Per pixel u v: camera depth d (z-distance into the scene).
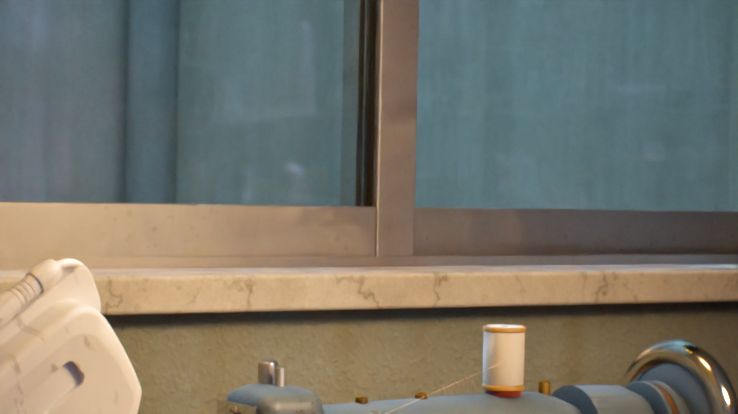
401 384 1.585
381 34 1.682
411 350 1.590
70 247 1.522
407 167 1.700
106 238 1.540
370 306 1.531
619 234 1.891
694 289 1.725
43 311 0.801
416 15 1.702
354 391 1.560
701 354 1.406
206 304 1.448
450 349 1.612
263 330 1.510
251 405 1.214
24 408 0.790
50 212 1.512
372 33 1.687
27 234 1.502
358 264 1.666
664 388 1.410
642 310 1.731
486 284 1.595
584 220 1.865
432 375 1.603
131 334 1.446
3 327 0.786
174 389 1.468
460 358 1.618
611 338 1.711
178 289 1.434
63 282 0.806
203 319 1.480
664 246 1.924
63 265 0.807
